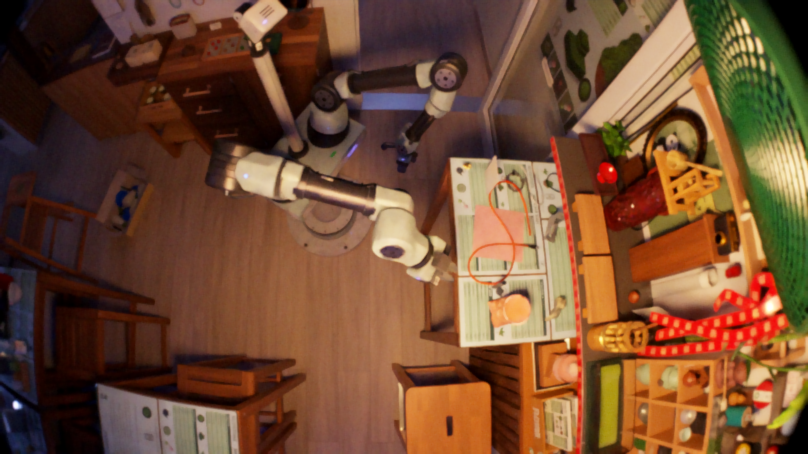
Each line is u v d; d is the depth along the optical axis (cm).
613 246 94.7
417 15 269.8
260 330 197.9
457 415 122.6
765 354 42.3
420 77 104.5
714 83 27.8
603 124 93.5
